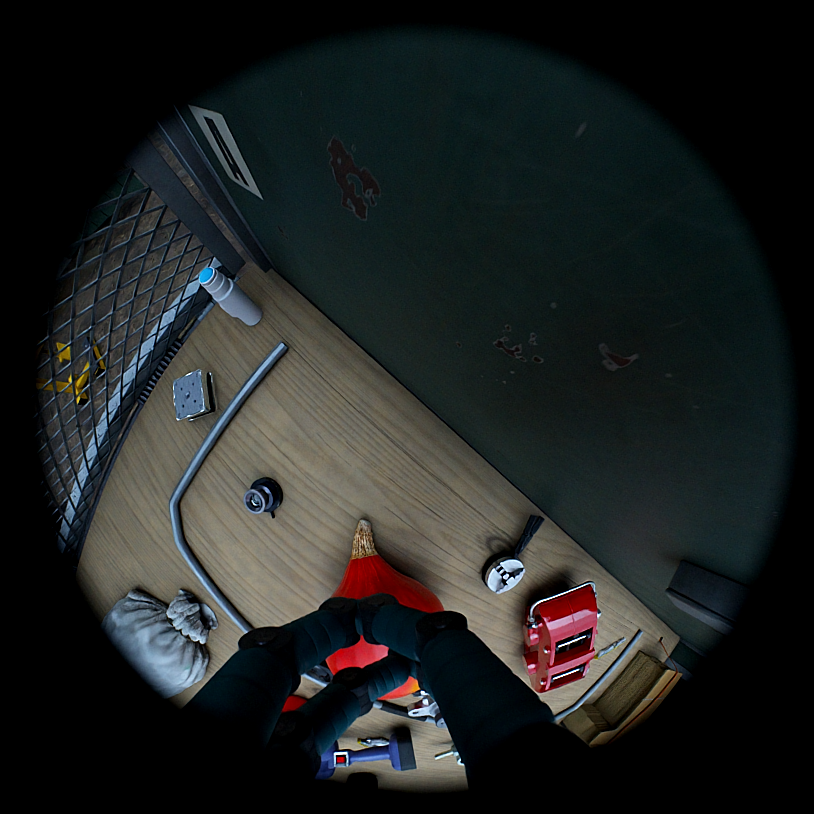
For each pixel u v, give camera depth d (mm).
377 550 276
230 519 247
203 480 245
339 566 266
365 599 78
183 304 227
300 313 288
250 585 240
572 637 233
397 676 62
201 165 101
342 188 63
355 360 294
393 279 101
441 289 84
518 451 177
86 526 179
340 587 207
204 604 217
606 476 96
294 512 265
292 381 279
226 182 114
